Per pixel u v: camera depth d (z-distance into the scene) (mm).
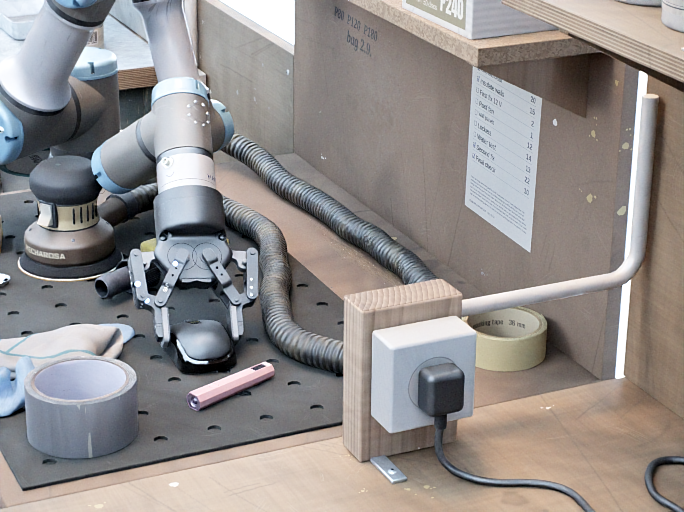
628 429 1559
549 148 1732
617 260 1662
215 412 1626
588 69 1639
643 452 1518
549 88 1628
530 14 1388
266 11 3422
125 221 2045
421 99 1985
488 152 1853
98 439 1536
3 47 2882
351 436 1502
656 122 1532
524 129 1773
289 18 3316
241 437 1579
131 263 1739
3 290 1900
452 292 1478
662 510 1423
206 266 1757
